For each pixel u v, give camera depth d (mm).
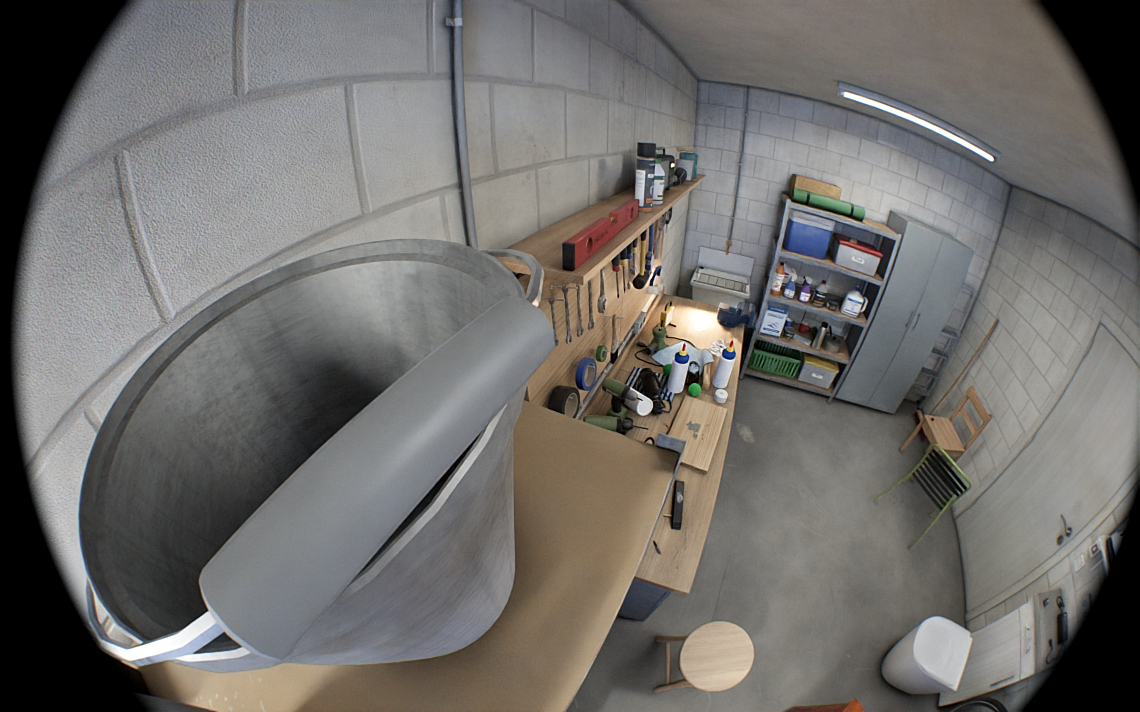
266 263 280
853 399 2677
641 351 1989
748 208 2684
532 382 919
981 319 1742
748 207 2679
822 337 2563
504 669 192
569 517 321
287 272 211
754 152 2393
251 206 241
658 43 1219
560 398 996
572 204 945
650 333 2142
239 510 156
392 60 323
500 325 71
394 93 354
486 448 85
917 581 1232
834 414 2667
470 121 507
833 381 2918
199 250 195
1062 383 656
